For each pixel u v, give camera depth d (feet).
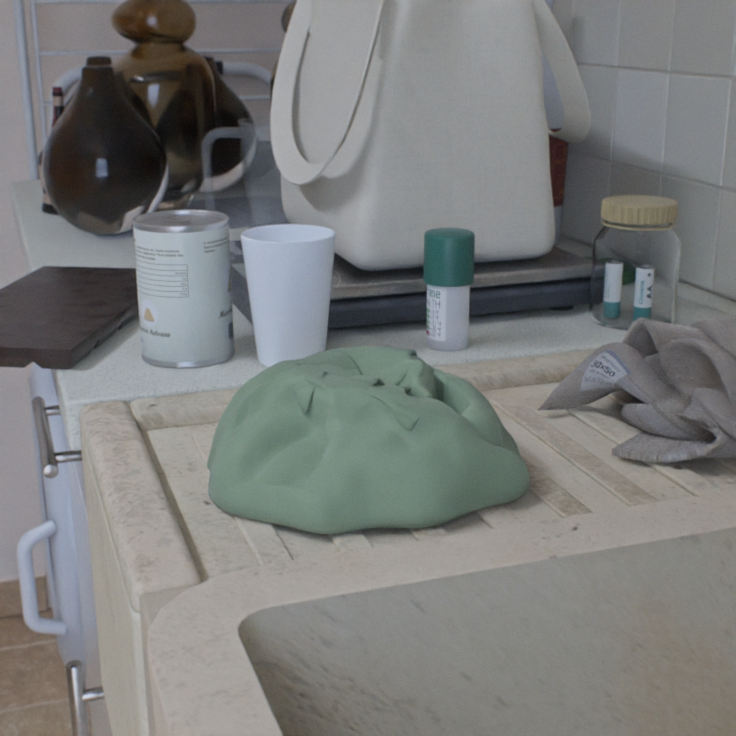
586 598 1.895
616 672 1.959
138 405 2.568
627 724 1.998
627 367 2.492
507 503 2.158
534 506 2.144
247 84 6.963
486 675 1.869
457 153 3.154
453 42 3.081
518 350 2.966
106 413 2.512
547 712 1.932
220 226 2.778
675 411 2.384
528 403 2.705
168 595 1.763
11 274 6.827
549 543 1.894
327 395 2.069
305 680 1.757
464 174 3.178
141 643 1.791
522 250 3.277
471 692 1.868
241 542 2.003
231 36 6.849
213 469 2.103
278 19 6.911
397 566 1.818
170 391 2.662
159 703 1.503
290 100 3.607
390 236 3.123
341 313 3.060
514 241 3.257
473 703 1.875
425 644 1.813
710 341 2.513
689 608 1.975
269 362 2.820
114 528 1.980
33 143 6.109
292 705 1.761
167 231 2.718
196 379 2.741
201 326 2.802
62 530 4.734
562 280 3.302
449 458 2.041
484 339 3.066
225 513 2.119
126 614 1.863
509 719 1.909
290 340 2.779
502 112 3.144
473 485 2.059
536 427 2.517
